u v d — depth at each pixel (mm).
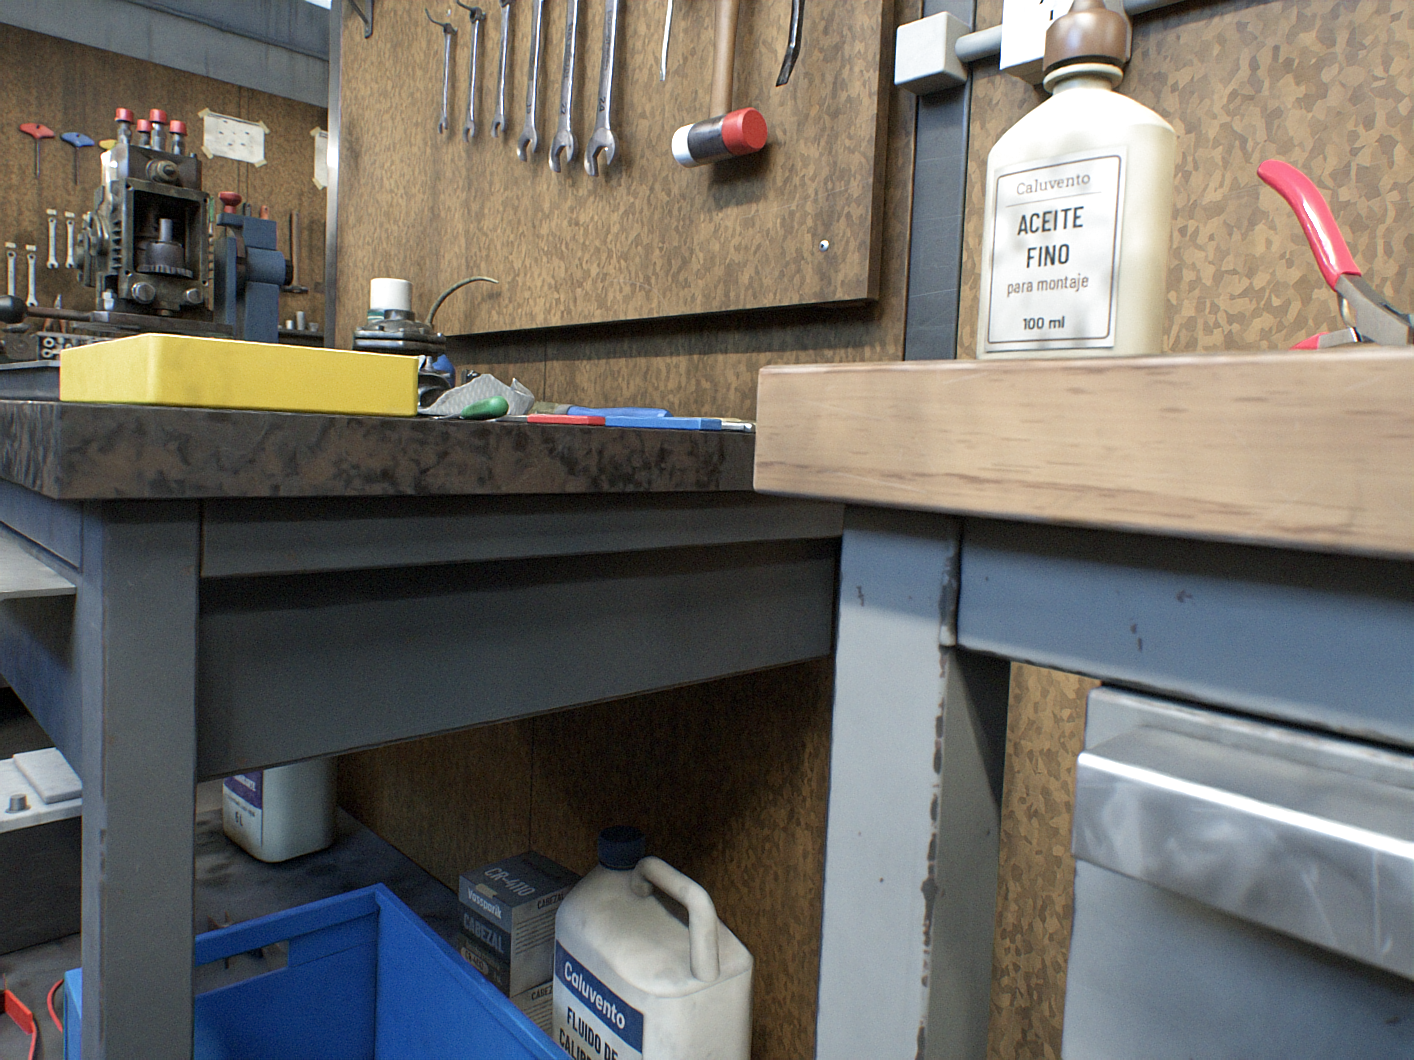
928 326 832
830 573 830
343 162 1707
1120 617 238
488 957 1011
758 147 890
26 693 570
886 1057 288
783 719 958
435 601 576
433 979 901
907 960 283
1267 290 641
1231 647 220
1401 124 587
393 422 484
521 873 1057
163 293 1110
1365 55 600
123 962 435
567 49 1116
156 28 3437
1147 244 282
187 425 419
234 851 1501
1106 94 289
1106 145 284
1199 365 204
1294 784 197
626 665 681
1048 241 296
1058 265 294
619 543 617
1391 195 591
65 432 389
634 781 1130
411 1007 937
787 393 288
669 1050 798
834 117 857
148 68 3398
